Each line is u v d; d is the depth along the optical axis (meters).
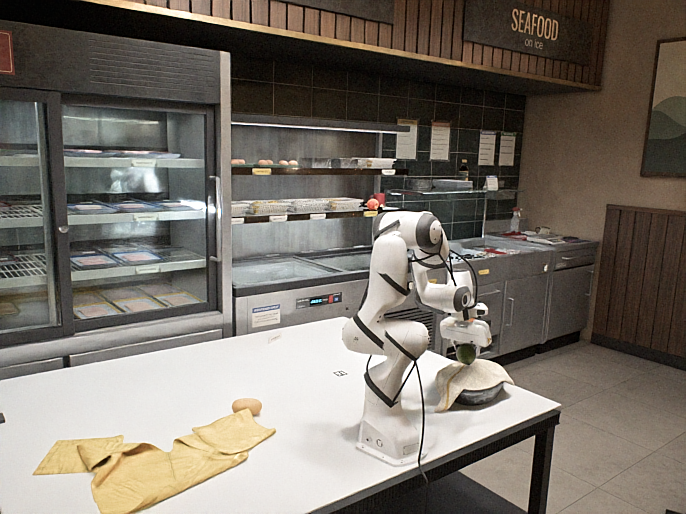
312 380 2.197
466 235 5.103
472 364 2.124
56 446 1.658
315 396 2.055
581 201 4.957
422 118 4.536
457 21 3.597
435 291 1.976
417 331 1.636
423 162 4.624
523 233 5.014
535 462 2.095
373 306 1.637
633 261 4.634
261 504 1.421
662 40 4.297
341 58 3.510
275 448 1.689
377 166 3.792
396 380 1.666
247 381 2.169
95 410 1.894
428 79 4.368
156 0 2.475
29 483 1.478
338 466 1.603
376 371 1.680
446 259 1.843
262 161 3.264
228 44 3.155
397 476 1.568
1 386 2.057
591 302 4.970
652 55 4.391
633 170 4.583
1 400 1.946
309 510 1.403
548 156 5.169
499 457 3.050
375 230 1.718
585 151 4.887
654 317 4.546
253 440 1.704
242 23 2.722
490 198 5.113
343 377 2.236
